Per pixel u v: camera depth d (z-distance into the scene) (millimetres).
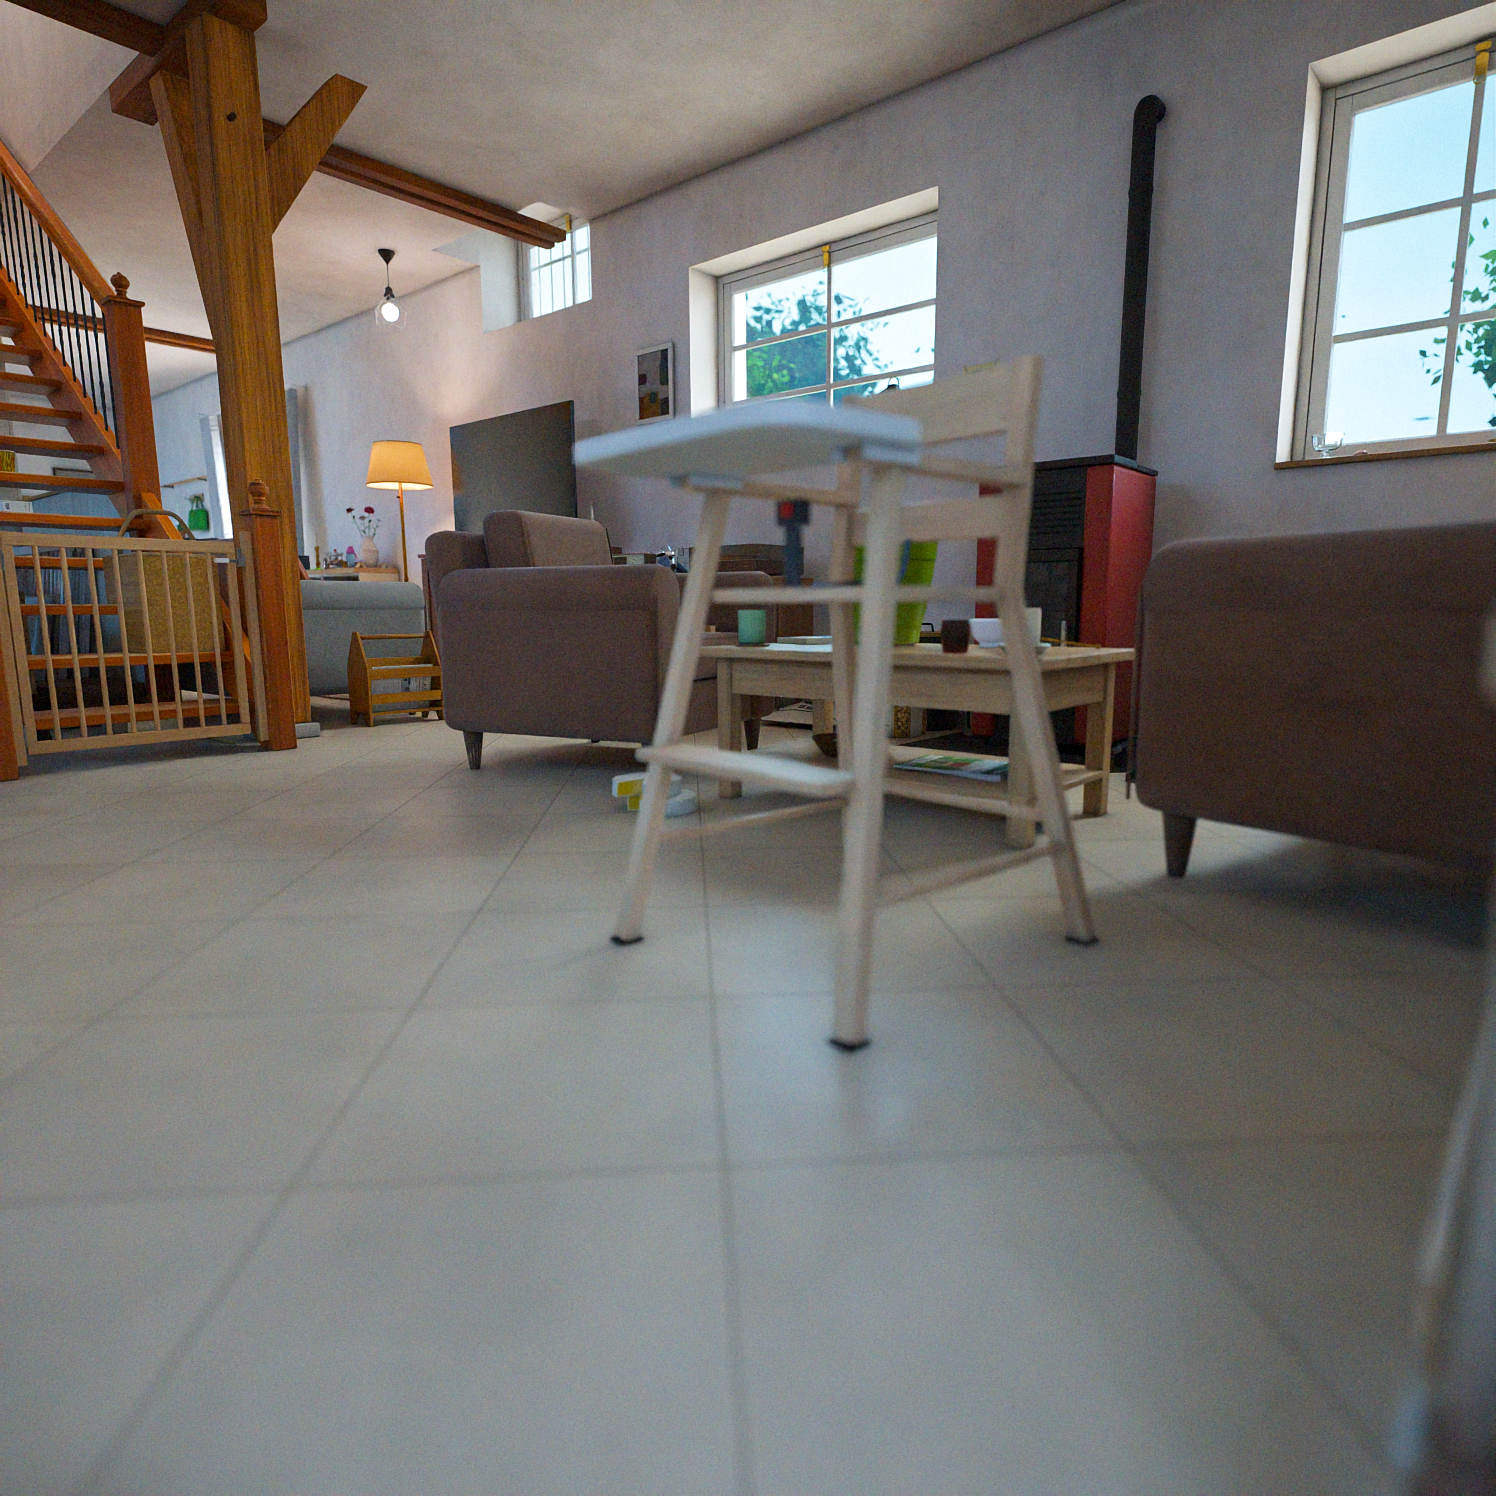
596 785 2845
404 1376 665
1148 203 3445
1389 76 3215
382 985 1348
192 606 3324
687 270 5044
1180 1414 631
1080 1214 837
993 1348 687
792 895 1758
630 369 5412
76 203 5242
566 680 2835
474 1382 659
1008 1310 724
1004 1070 1095
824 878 1867
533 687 2891
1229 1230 816
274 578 3485
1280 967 1403
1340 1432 618
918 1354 682
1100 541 3217
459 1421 628
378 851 2087
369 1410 637
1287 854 2035
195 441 9501
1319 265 3407
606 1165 913
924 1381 658
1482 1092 420
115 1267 776
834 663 1702
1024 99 3792
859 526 1607
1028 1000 1289
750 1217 834
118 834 2254
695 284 5082
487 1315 721
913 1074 1087
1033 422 1365
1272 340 3338
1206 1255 785
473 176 4912
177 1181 891
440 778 2971
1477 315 3152
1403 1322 712
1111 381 3707
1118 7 3529
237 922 1621
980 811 2467
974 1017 1236
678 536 5329
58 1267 777
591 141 4546
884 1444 609
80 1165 918
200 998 1307
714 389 5268
